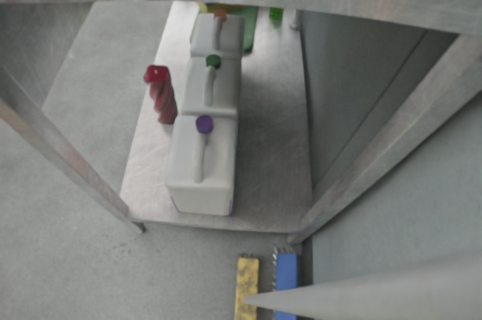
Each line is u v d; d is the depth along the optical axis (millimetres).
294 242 905
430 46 350
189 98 687
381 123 485
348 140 638
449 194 306
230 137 643
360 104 579
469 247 268
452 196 300
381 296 91
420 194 361
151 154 856
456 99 255
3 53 347
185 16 1149
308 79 1047
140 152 858
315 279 788
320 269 754
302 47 1175
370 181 444
